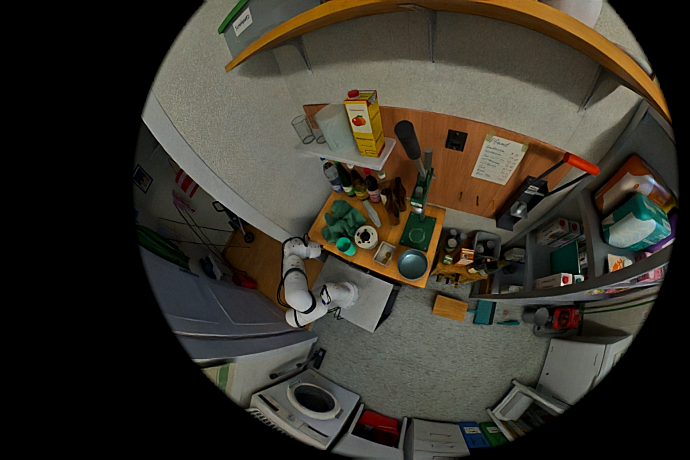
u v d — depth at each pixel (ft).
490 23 0.746
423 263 2.482
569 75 0.738
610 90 0.561
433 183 2.489
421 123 1.712
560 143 1.237
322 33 1.106
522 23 0.507
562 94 0.892
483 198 2.360
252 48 0.577
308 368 2.898
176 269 1.207
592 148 1.046
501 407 1.570
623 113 0.582
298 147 2.072
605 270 0.794
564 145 1.226
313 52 1.304
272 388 1.225
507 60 0.927
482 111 1.391
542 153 1.394
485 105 1.330
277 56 1.367
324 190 3.392
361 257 2.574
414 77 1.347
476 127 1.513
